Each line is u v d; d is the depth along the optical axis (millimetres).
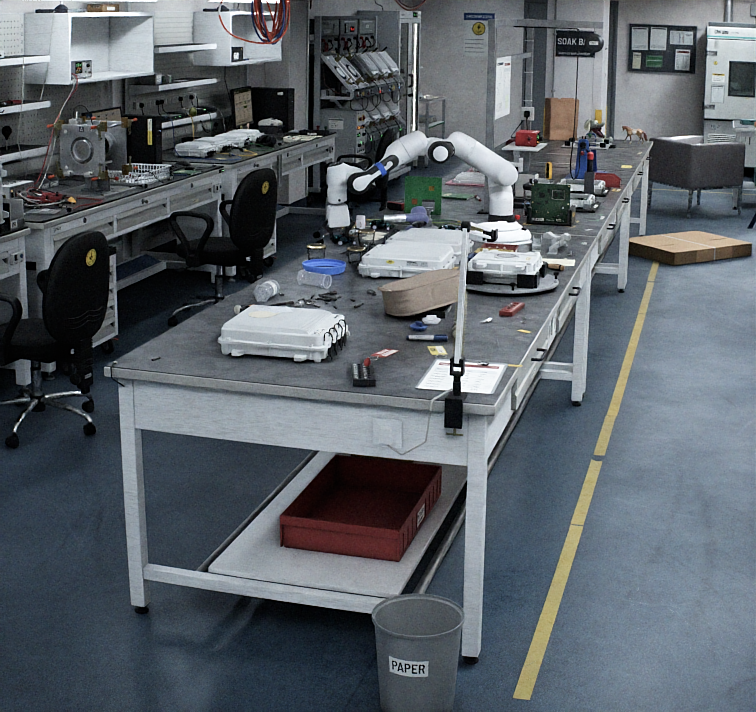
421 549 3977
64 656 3517
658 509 4804
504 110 6904
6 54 7060
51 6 7634
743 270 9466
